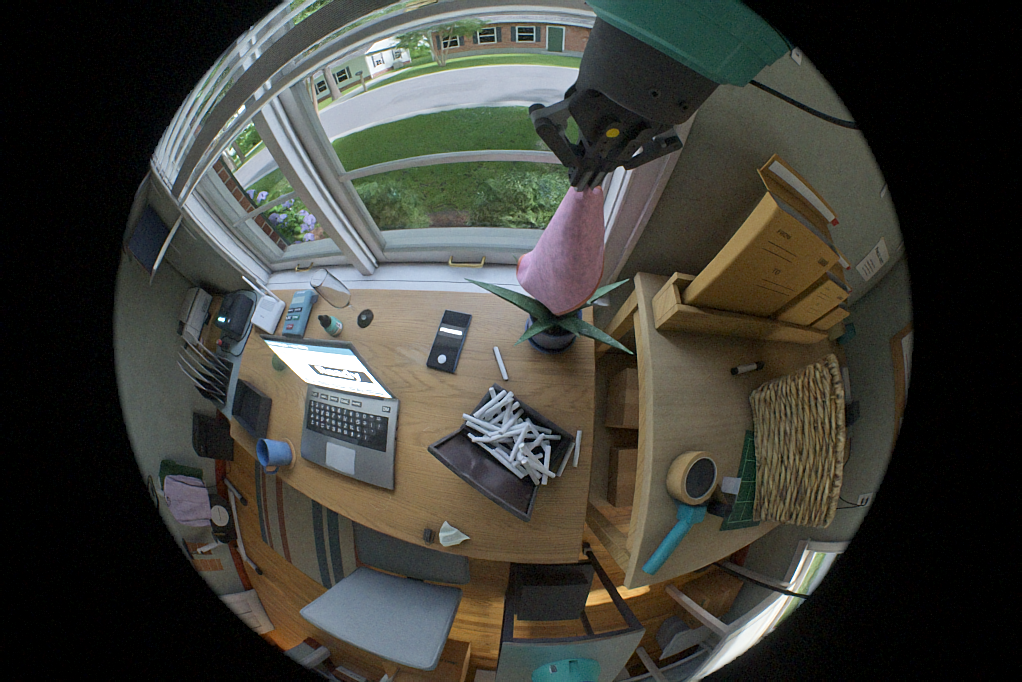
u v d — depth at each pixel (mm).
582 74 84
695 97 59
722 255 275
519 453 422
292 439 474
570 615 514
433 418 513
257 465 984
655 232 440
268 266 758
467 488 451
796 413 226
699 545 262
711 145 226
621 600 396
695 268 514
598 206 233
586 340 576
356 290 657
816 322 320
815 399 183
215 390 482
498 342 581
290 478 424
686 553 260
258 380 541
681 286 395
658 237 451
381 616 264
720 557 231
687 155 262
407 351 577
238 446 1019
